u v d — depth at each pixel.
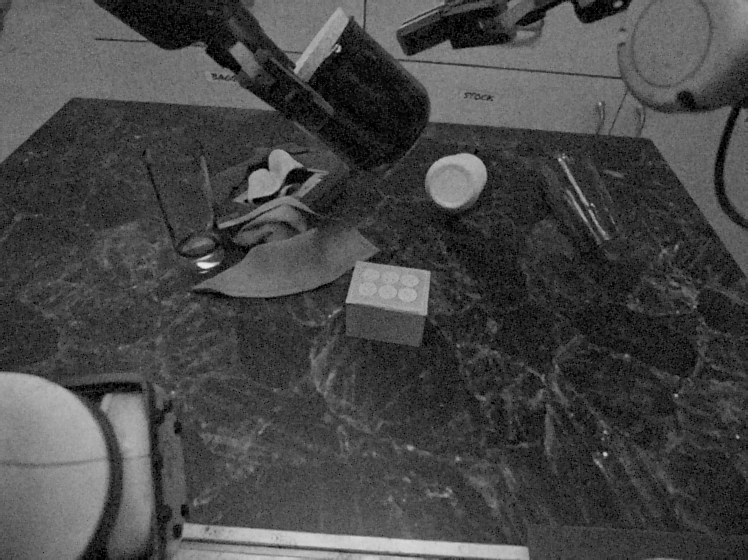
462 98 1.132
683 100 0.211
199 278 0.602
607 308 0.604
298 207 0.627
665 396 0.517
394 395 0.501
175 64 1.113
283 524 0.408
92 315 0.553
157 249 0.635
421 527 0.412
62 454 0.175
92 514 0.179
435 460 0.454
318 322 0.563
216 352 0.526
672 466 0.462
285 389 0.499
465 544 0.376
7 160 0.760
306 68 0.380
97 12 1.040
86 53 3.130
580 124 1.161
